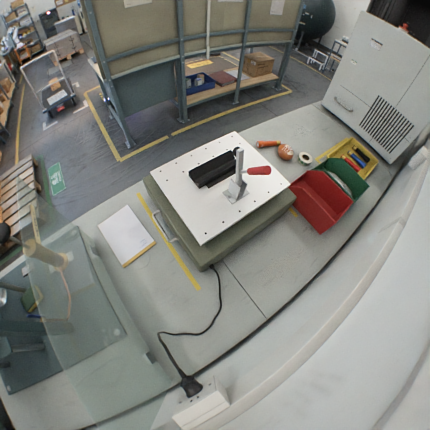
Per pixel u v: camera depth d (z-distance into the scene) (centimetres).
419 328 13.1
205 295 64.2
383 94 76.5
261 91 259.9
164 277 66.3
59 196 169.9
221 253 59.3
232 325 60.0
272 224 76.8
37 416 36.5
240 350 55.1
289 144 97.7
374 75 74.5
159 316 60.3
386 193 89.6
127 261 67.6
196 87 208.5
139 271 66.7
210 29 141.4
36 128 220.0
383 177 92.6
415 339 12.4
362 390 12.6
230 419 21.8
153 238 72.5
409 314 16.3
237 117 226.7
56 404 41.0
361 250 54.5
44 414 37.8
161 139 205.0
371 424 8.2
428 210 31.2
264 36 174.6
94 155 194.0
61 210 163.2
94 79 277.3
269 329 56.4
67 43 309.6
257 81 237.6
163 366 52.9
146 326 58.5
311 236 75.0
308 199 71.1
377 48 63.5
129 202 78.8
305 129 104.7
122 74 134.3
